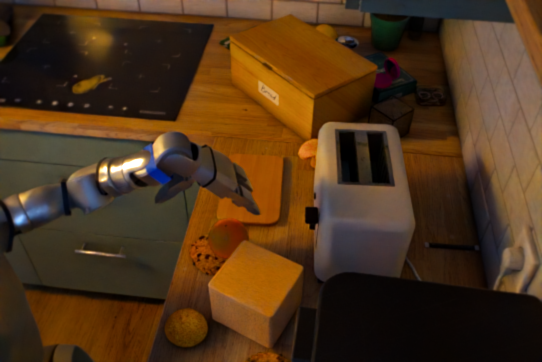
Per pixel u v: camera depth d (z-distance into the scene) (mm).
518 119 971
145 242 1747
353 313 624
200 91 1508
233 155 1302
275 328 923
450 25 1585
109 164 903
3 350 806
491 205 1077
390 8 679
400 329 610
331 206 943
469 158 1262
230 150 1333
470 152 1259
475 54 1290
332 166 1015
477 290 649
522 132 946
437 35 1751
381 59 1565
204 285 1050
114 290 1972
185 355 945
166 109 1440
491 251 1050
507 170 1004
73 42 1679
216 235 1029
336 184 982
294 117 1354
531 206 877
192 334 942
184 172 880
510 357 587
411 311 627
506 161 1013
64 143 1476
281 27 1467
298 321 621
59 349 1169
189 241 1127
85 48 1654
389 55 1658
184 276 1064
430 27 1748
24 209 902
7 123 1425
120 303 2078
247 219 1157
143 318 2033
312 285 1054
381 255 971
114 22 1772
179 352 949
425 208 1204
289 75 1301
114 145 1460
